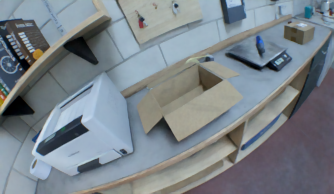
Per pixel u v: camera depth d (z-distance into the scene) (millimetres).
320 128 704
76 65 620
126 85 798
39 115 670
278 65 482
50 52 330
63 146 355
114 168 455
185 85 607
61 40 328
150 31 643
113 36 613
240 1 642
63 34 334
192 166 724
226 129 415
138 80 807
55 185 452
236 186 834
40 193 420
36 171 459
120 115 557
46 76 573
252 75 547
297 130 868
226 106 366
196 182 928
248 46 673
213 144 781
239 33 824
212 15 704
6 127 447
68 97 591
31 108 613
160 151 451
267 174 772
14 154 431
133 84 802
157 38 697
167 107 611
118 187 615
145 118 468
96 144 396
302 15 864
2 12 245
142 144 505
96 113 364
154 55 750
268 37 748
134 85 798
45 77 573
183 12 631
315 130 734
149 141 504
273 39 704
